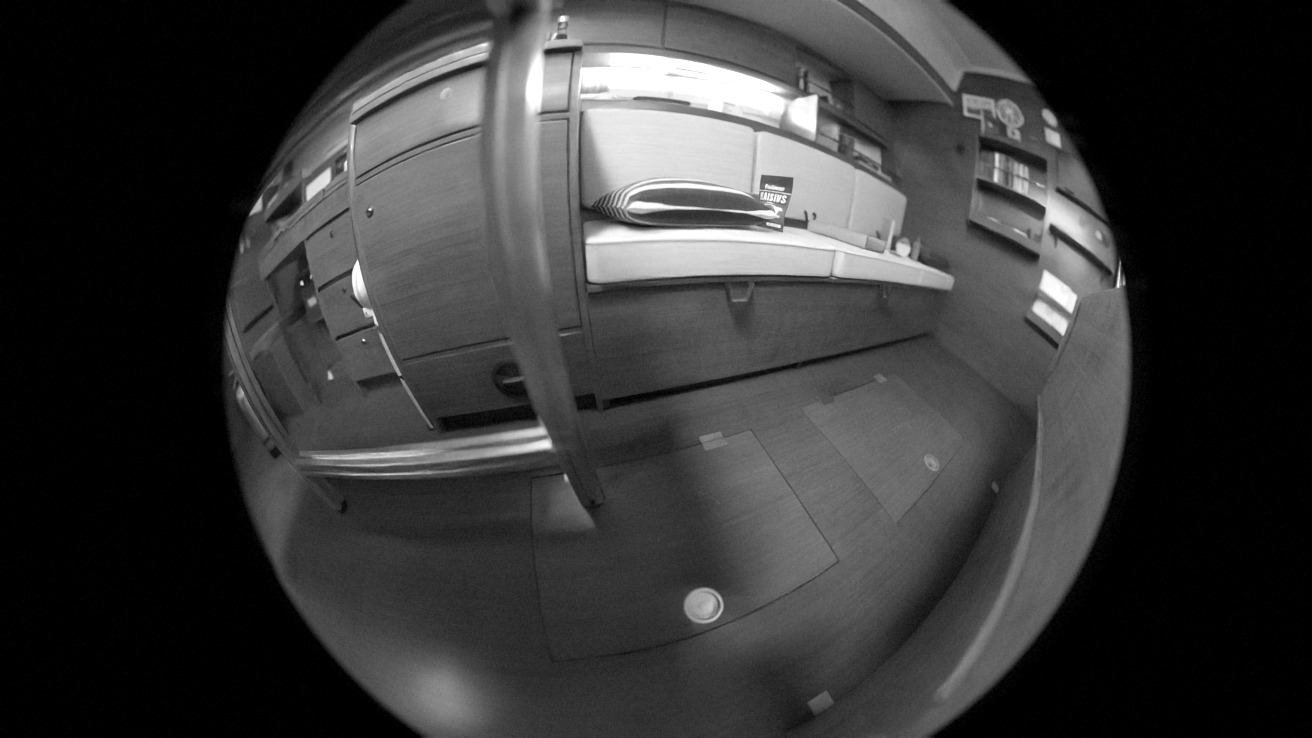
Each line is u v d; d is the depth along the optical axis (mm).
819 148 921
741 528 457
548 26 368
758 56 660
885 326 969
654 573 380
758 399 777
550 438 334
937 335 1242
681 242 495
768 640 267
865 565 354
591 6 346
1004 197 493
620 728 122
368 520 283
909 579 295
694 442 640
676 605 331
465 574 301
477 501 440
